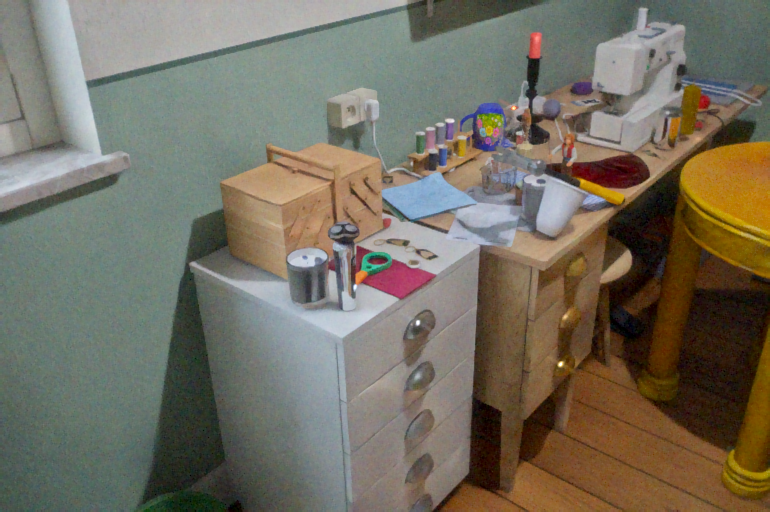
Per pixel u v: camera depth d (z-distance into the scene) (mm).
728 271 2930
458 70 2164
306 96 1708
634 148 2061
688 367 2388
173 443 1705
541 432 2133
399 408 1533
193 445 1759
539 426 2156
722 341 2510
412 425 1589
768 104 2847
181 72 1424
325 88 1749
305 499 1623
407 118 2038
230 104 1541
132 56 1333
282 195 1423
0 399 1331
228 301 1506
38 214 1283
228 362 1609
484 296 1695
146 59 1357
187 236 1556
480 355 1779
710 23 2870
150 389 1602
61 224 1322
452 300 1573
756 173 1884
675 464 2009
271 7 1550
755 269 1677
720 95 2500
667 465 2006
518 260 1570
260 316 1448
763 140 2910
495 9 2222
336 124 1776
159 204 1476
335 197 1492
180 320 1610
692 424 2148
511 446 1848
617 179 1867
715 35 2875
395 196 1820
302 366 1419
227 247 1616
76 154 1353
